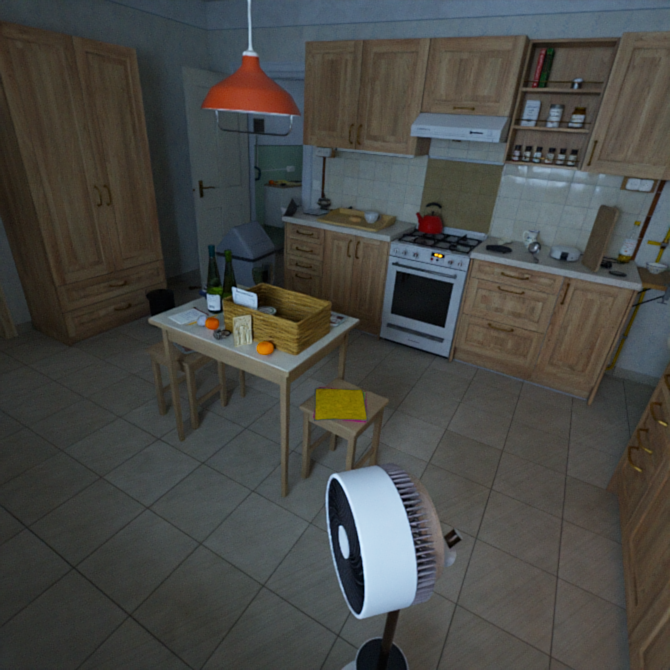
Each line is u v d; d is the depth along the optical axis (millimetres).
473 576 1675
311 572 1645
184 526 1793
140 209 3245
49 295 2943
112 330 3349
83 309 3064
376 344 3432
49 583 1541
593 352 2693
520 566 1728
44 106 2503
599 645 1474
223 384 2481
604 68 2583
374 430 2034
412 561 728
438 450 2330
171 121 3819
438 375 3055
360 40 2930
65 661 1328
